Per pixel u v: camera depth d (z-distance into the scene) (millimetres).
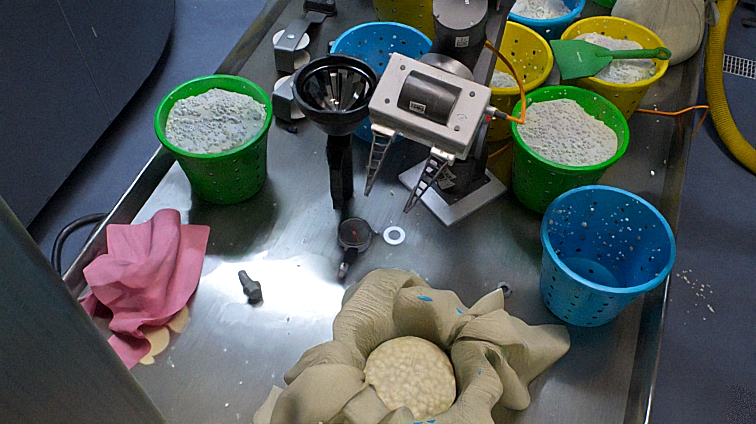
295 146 1288
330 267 1135
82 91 2068
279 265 1137
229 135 1098
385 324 923
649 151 1292
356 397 834
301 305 1094
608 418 994
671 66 1428
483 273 1132
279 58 1368
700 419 1848
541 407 1002
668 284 1093
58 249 2114
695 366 1935
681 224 2211
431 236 1174
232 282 1117
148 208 1201
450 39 748
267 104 1129
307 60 1408
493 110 780
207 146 1087
